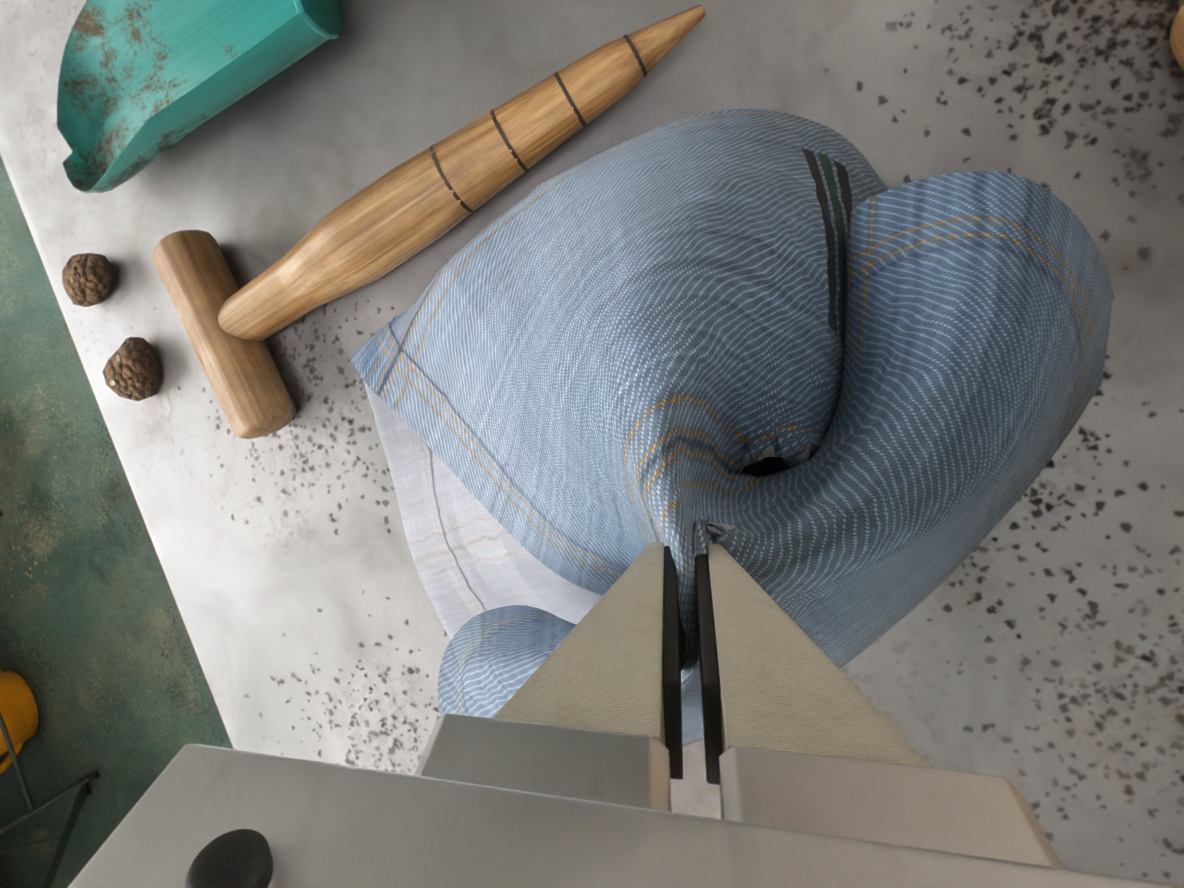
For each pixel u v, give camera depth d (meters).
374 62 0.283
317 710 0.304
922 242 0.150
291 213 0.298
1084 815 0.220
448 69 0.273
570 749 0.070
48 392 1.461
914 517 0.121
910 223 0.155
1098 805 0.219
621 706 0.079
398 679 0.291
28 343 1.472
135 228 0.323
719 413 0.141
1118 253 0.211
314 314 0.296
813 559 0.117
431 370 0.245
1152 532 0.212
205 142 0.309
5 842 1.555
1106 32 0.210
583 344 0.155
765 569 0.115
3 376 1.498
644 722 0.076
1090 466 0.216
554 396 0.173
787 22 0.236
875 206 0.166
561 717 0.079
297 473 0.302
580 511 0.192
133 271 0.324
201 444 0.317
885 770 0.064
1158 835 0.214
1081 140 0.213
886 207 0.163
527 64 0.264
